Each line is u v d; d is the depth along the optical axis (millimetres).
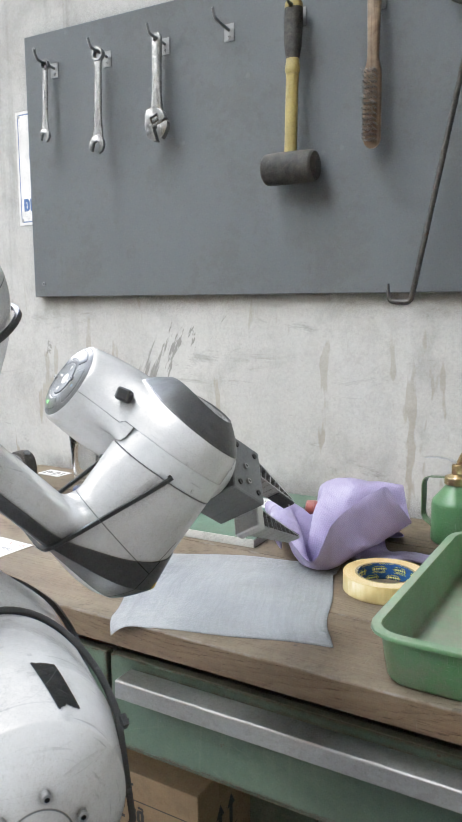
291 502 875
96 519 568
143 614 941
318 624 909
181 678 922
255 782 885
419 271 1249
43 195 1702
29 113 1690
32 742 335
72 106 1625
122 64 1544
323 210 1363
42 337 1793
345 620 921
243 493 750
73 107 1624
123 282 1618
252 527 775
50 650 404
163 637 893
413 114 1259
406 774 747
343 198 1341
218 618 928
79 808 337
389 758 772
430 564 946
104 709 385
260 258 1442
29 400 1844
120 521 576
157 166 1534
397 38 1255
